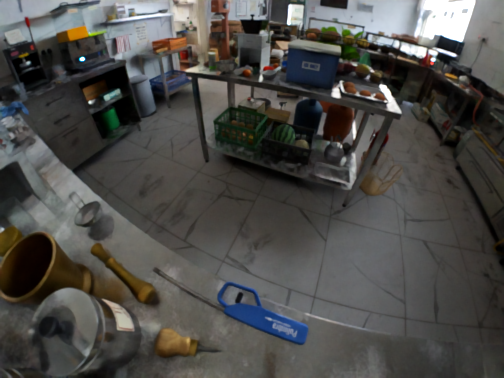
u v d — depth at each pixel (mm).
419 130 2437
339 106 1891
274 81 1110
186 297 256
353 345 193
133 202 1349
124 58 2203
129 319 189
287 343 205
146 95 2316
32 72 1156
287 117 2031
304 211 1384
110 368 128
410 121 2655
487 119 1319
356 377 154
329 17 5934
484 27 1860
